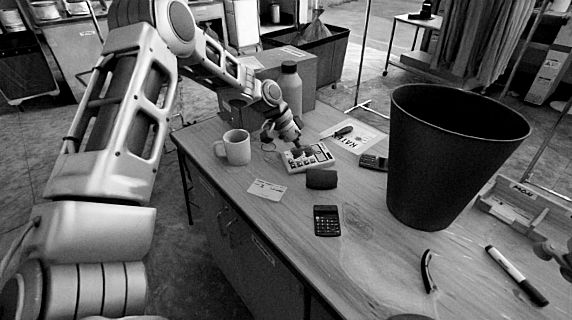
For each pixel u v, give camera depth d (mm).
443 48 1939
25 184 2184
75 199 282
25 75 2900
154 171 349
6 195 2091
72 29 2907
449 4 1752
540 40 2950
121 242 292
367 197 803
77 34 2950
